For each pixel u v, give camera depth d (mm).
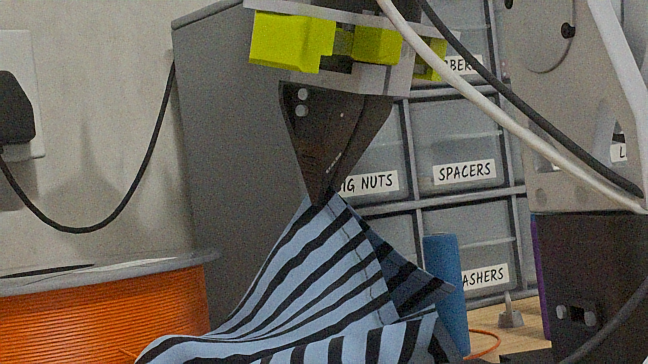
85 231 715
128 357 543
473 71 753
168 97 786
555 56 334
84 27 779
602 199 323
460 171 739
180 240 808
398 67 520
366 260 504
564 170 323
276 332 503
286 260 535
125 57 795
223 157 741
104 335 537
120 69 792
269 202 696
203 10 745
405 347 446
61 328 528
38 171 752
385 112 540
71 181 764
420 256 717
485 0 770
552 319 361
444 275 564
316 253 526
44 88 759
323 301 503
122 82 792
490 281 746
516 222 766
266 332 516
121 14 796
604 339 277
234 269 742
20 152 706
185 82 777
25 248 743
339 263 515
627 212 322
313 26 444
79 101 772
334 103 498
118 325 541
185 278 581
